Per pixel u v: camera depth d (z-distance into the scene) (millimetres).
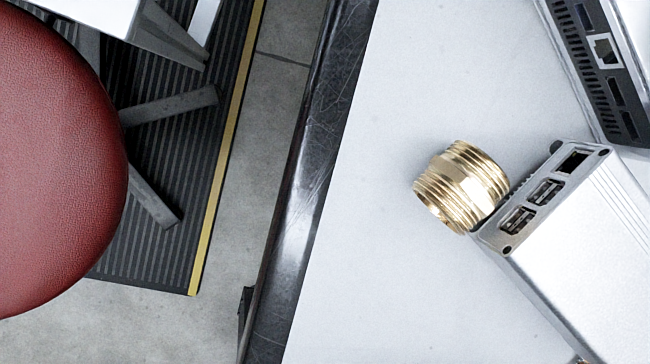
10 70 409
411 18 203
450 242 229
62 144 429
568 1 188
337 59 203
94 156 443
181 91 946
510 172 226
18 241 437
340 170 212
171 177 978
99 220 460
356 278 224
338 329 228
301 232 216
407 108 211
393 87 208
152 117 881
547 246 192
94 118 440
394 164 216
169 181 979
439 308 235
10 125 415
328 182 213
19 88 412
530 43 214
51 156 428
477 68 213
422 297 232
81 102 433
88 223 455
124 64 919
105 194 456
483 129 219
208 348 1077
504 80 216
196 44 689
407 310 232
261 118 989
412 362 239
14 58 409
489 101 217
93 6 326
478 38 210
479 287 237
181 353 1069
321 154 210
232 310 1067
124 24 331
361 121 209
